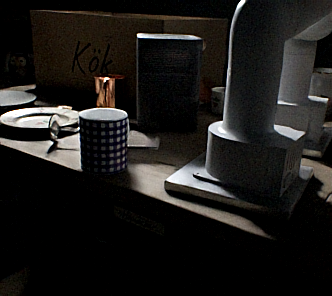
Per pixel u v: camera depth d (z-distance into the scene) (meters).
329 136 0.887
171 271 0.665
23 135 0.861
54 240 1.305
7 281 1.413
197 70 0.887
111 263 1.155
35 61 1.312
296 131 0.647
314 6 0.631
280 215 0.552
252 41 0.559
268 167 0.582
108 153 0.666
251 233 0.524
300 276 0.550
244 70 0.577
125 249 0.668
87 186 0.688
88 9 3.288
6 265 1.653
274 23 0.549
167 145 0.837
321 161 0.784
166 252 0.658
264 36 0.553
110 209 0.713
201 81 1.171
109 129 0.653
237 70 0.585
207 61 1.267
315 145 0.824
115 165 0.679
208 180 0.629
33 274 1.435
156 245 0.670
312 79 1.091
